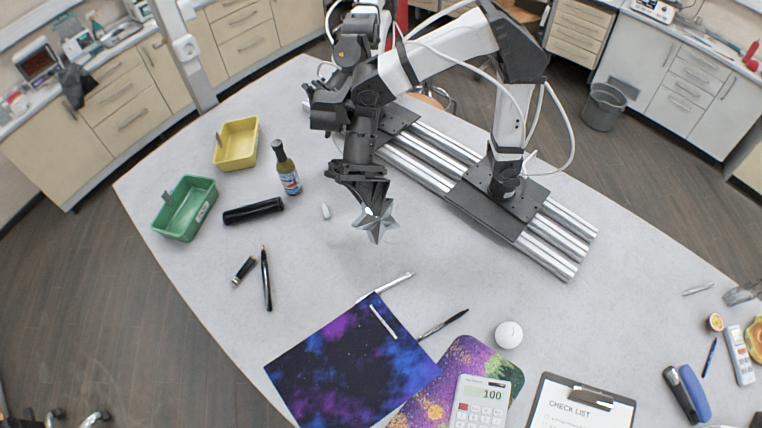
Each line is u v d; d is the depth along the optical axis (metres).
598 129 2.161
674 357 0.566
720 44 1.597
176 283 0.699
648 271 0.691
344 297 0.685
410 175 0.863
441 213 0.801
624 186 1.871
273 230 0.782
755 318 0.578
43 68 1.372
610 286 0.676
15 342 1.268
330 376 0.590
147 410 1.169
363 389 0.576
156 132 2.103
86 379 1.213
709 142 1.874
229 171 0.900
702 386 0.519
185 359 1.324
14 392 1.101
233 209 0.774
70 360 1.258
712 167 1.986
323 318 0.659
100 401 1.161
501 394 0.545
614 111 1.989
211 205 0.822
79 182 1.742
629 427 0.496
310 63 1.225
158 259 0.736
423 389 0.574
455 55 0.463
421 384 0.579
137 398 1.195
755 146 1.581
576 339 0.614
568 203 0.813
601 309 0.647
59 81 1.414
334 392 0.572
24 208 1.813
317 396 0.567
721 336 0.576
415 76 0.488
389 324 0.649
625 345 0.596
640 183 1.886
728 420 0.464
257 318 0.657
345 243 0.759
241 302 0.676
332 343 0.627
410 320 0.654
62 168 1.594
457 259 0.731
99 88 1.581
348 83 0.551
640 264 0.703
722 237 1.625
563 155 2.021
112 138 1.823
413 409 0.553
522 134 0.600
